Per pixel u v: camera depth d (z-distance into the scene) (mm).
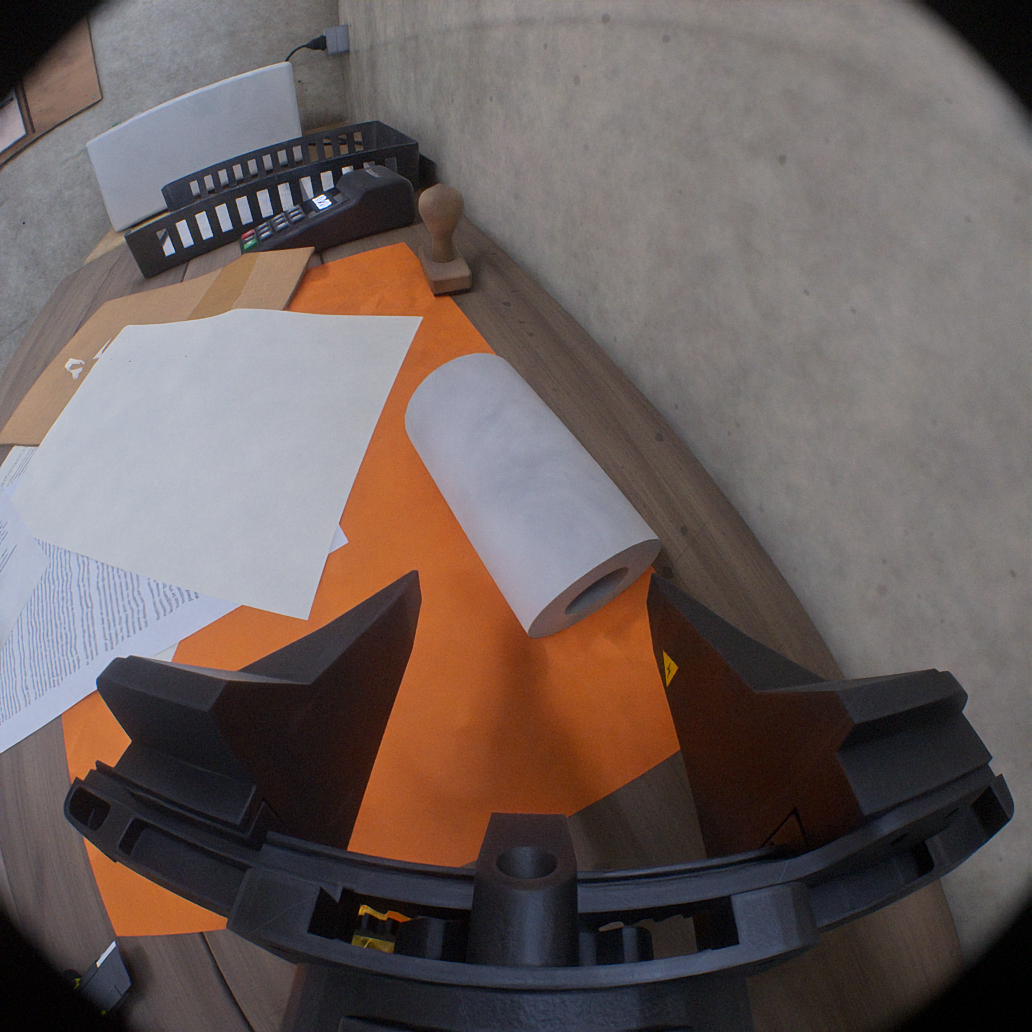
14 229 525
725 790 72
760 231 142
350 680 85
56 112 379
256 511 200
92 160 357
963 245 71
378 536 197
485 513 153
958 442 97
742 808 65
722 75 112
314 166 363
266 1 479
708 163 146
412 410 182
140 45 397
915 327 100
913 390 109
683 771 146
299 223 331
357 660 88
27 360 299
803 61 80
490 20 211
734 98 115
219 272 324
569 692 163
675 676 99
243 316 281
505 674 166
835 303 126
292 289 302
